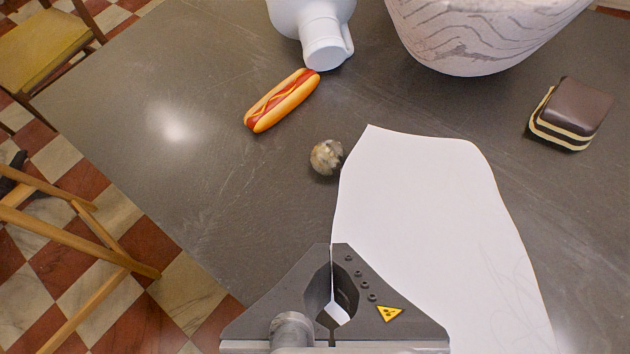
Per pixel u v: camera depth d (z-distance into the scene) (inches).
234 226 18.28
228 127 21.94
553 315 13.97
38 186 44.41
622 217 15.52
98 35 51.50
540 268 14.97
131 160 21.76
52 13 54.31
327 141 17.88
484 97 20.18
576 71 20.17
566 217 15.92
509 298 11.85
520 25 14.09
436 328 4.96
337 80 22.64
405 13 16.32
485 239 13.45
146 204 19.85
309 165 19.55
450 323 10.33
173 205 19.54
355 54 23.66
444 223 13.75
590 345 13.23
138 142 22.47
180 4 30.35
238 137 21.39
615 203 15.89
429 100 20.66
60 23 52.35
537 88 19.95
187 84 24.66
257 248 17.46
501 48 15.71
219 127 22.06
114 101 24.94
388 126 20.13
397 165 16.30
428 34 16.41
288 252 17.11
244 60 25.07
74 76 27.30
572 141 16.89
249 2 28.85
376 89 21.73
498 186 17.22
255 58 25.00
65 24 51.99
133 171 21.27
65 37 50.00
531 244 15.55
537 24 14.11
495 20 14.00
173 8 30.19
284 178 19.36
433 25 15.58
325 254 7.32
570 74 20.12
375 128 19.17
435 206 14.38
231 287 16.62
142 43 28.16
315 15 20.71
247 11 28.21
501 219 14.24
